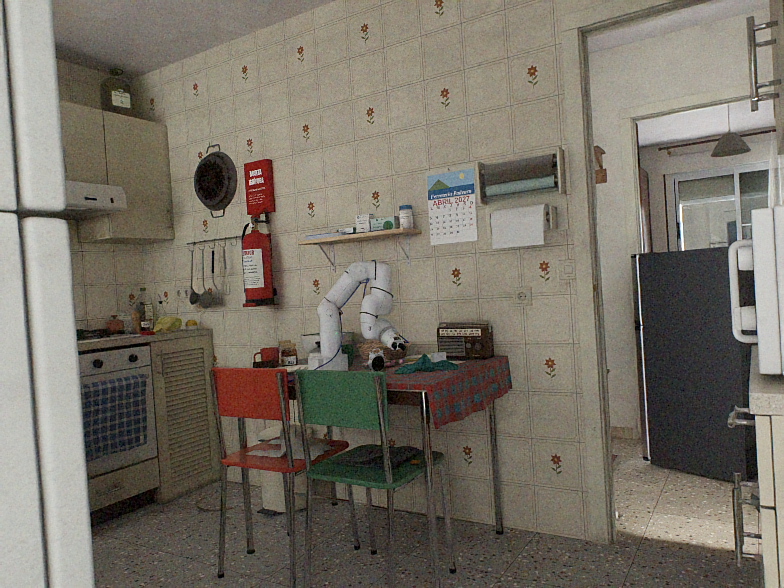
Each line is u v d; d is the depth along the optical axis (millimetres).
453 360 2484
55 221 751
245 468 2465
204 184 3394
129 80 3769
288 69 3088
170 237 3586
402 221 2680
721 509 2613
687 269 3008
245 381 2212
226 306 3415
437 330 2581
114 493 2921
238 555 2469
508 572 2177
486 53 2518
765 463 817
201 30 3140
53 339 740
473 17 2540
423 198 2710
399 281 2798
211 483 3433
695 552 2236
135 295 3734
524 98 2441
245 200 3295
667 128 6031
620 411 3838
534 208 2335
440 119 2645
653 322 3173
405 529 2621
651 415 3216
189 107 3496
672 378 3108
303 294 3110
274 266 3206
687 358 3037
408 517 2754
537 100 2413
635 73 3692
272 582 2219
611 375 3856
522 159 2404
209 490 3327
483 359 2454
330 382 1990
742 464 2853
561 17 2335
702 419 2994
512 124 2473
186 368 3338
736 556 1037
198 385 3399
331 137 2965
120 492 2948
